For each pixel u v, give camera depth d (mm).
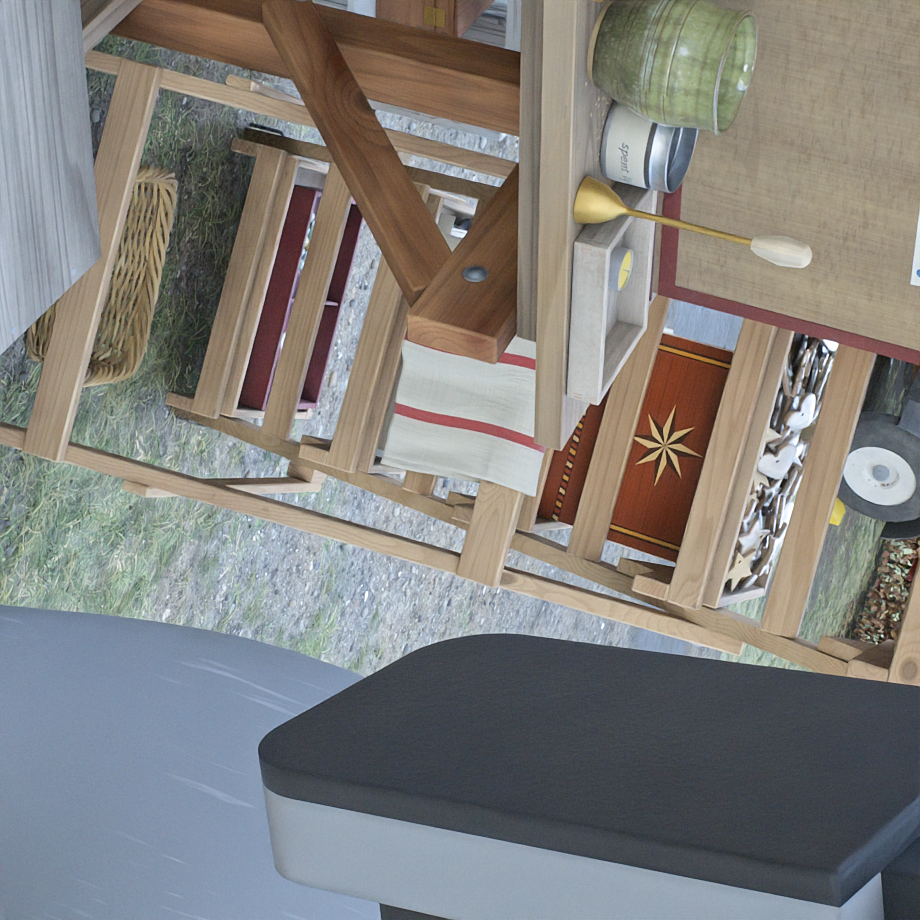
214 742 487
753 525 2557
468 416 2526
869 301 2098
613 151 1967
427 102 2526
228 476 3508
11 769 489
